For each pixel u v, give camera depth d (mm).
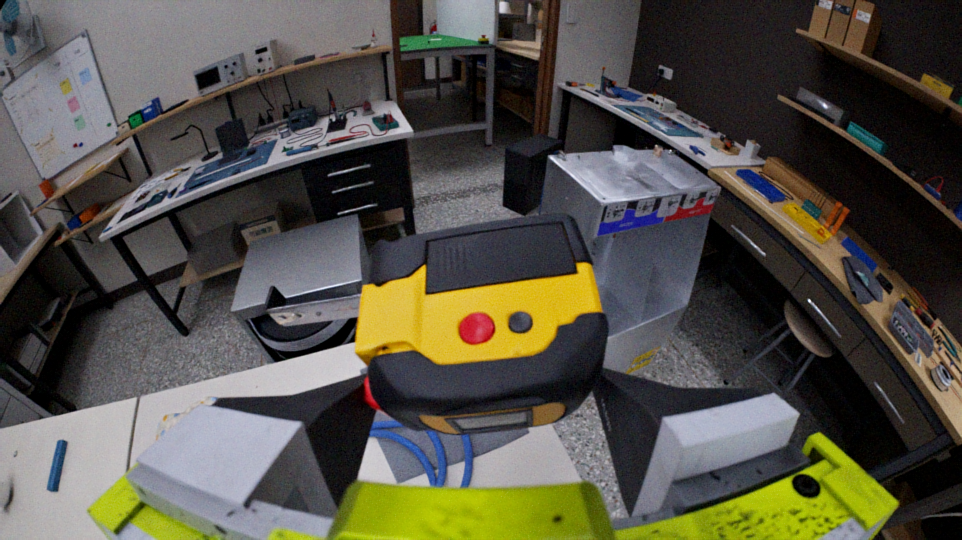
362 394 106
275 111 1347
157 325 1360
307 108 1276
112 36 610
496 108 3396
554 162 775
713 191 758
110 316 1363
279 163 1024
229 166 1033
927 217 507
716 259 1689
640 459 74
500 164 2568
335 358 444
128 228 834
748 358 1322
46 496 164
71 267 1110
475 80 2991
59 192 751
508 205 2093
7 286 516
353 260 947
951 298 441
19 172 587
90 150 855
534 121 2183
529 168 1818
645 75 1785
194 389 380
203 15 829
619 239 956
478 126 2653
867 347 547
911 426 378
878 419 743
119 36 635
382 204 1359
